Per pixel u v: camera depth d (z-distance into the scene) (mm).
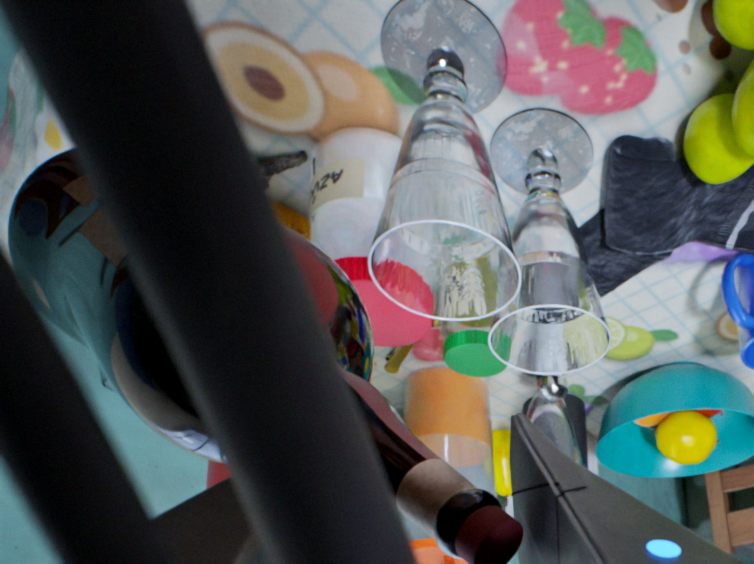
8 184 470
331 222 419
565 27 358
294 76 377
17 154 459
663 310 635
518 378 756
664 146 429
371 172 402
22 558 538
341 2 338
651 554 82
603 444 800
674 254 553
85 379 599
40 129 420
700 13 354
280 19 345
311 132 415
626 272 562
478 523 113
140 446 630
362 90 388
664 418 761
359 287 396
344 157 403
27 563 540
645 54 376
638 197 454
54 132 409
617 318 644
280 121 406
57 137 410
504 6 345
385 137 412
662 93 401
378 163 405
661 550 83
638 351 710
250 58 365
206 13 340
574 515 91
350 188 396
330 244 437
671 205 465
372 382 746
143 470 628
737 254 557
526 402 812
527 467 116
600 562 80
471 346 532
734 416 815
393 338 454
